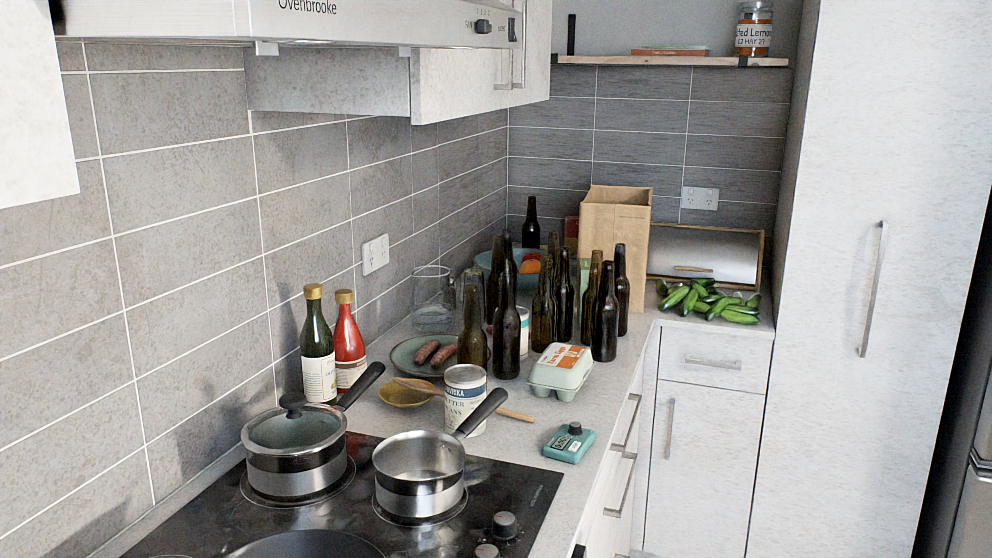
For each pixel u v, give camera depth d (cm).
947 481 175.0
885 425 176.2
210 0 45.6
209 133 108.8
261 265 124.3
